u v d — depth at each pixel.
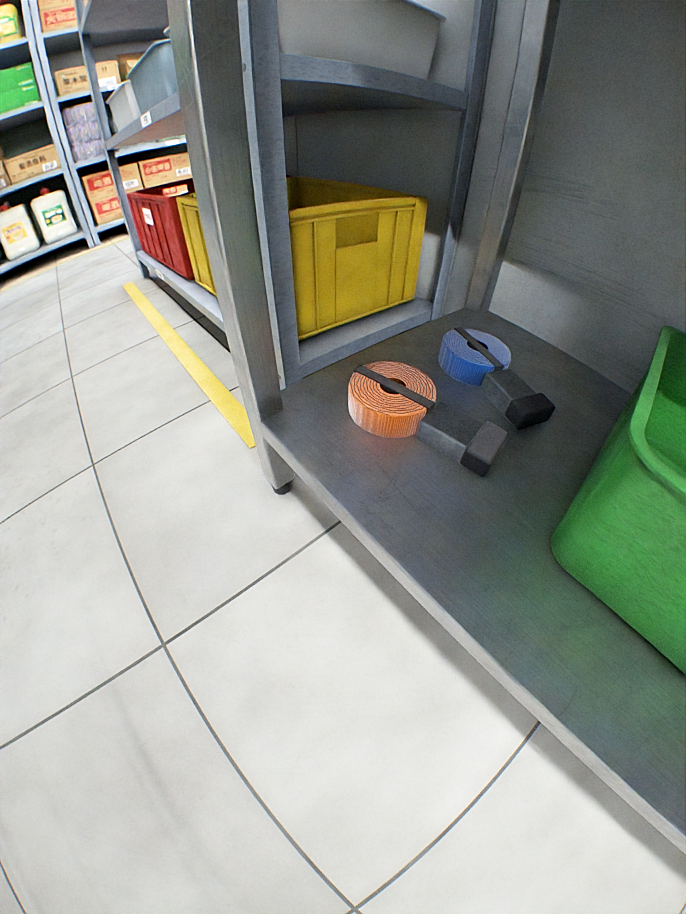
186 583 0.439
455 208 0.535
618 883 0.167
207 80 0.138
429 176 0.563
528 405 0.368
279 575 0.453
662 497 0.160
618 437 0.255
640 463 0.167
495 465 0.353
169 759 0.293
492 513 0.315
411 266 0.644
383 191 0.595
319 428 0.384
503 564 0.281
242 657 0.380
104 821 0.231
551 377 0.464
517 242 0.517
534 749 0.300
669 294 0.361
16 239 1.378
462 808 0.265
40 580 0.419
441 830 0.251
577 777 0.269
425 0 0.306
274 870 0.222
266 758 0.305
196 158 0.183
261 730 0.326
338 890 0.209
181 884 0.198
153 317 0.944
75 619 0.389
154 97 0.453
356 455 0.360
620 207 0.350
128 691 0.339
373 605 0.428
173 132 0.716
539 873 0.201
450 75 0.392
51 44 0.783
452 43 0.345
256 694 0.352
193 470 0.566
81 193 1.444
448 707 0.343
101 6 0.348
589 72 0.252
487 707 0.339
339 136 0.647
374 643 0.396
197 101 0.145
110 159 0.814
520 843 0.229
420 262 0.714
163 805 0.257
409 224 0.568
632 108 0.247
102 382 0.737
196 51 0.120
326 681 0.366
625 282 0.408
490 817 0.255
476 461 0.323
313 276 0.526
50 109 0.998
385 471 0.347
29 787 0.233
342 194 0.686
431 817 0.261
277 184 0.328
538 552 0.287
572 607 0.251
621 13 0.160
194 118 0.157
